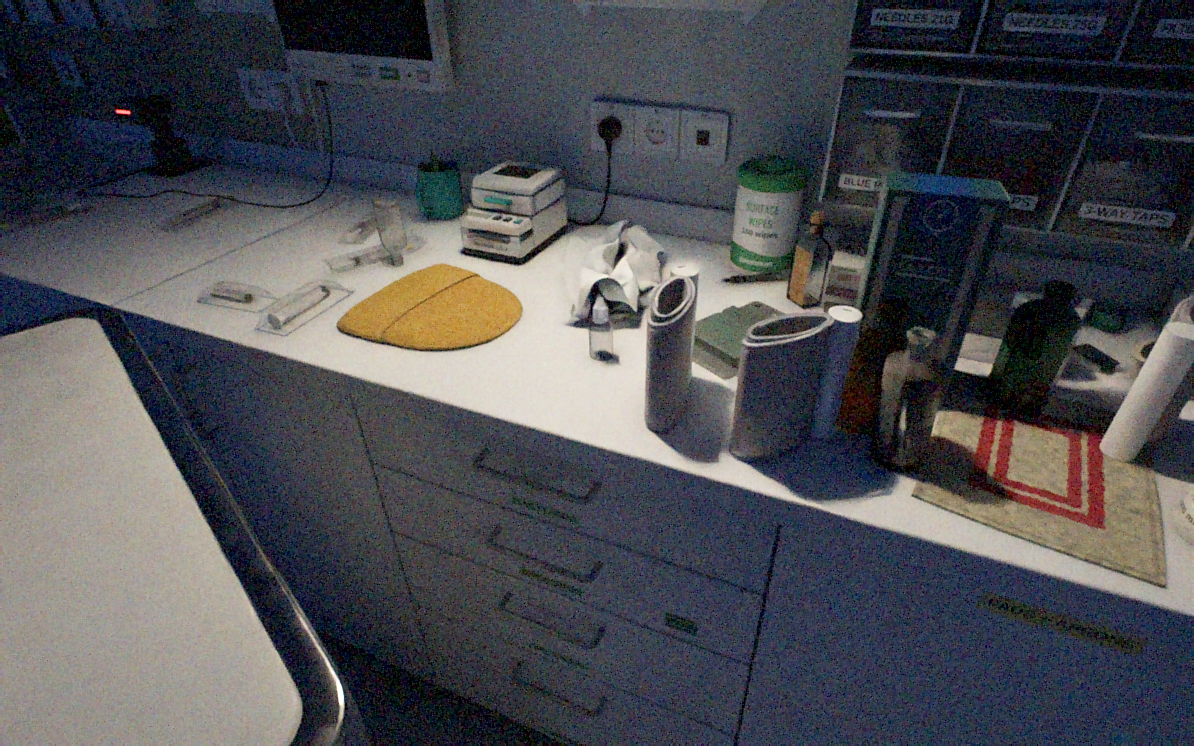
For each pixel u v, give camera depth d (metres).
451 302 0.958
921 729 0.797
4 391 0.634
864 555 0.685
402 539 1.064
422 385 0.818
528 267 1.100
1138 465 0.687
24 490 0.523
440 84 1.141
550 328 0.933
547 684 1.131
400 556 1.098
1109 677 0.642
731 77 1.036
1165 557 0.592
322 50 1.199
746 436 0.681
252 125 1.506
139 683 0.389
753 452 0.694
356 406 0.914
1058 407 0.770
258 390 0.997
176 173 1.487
